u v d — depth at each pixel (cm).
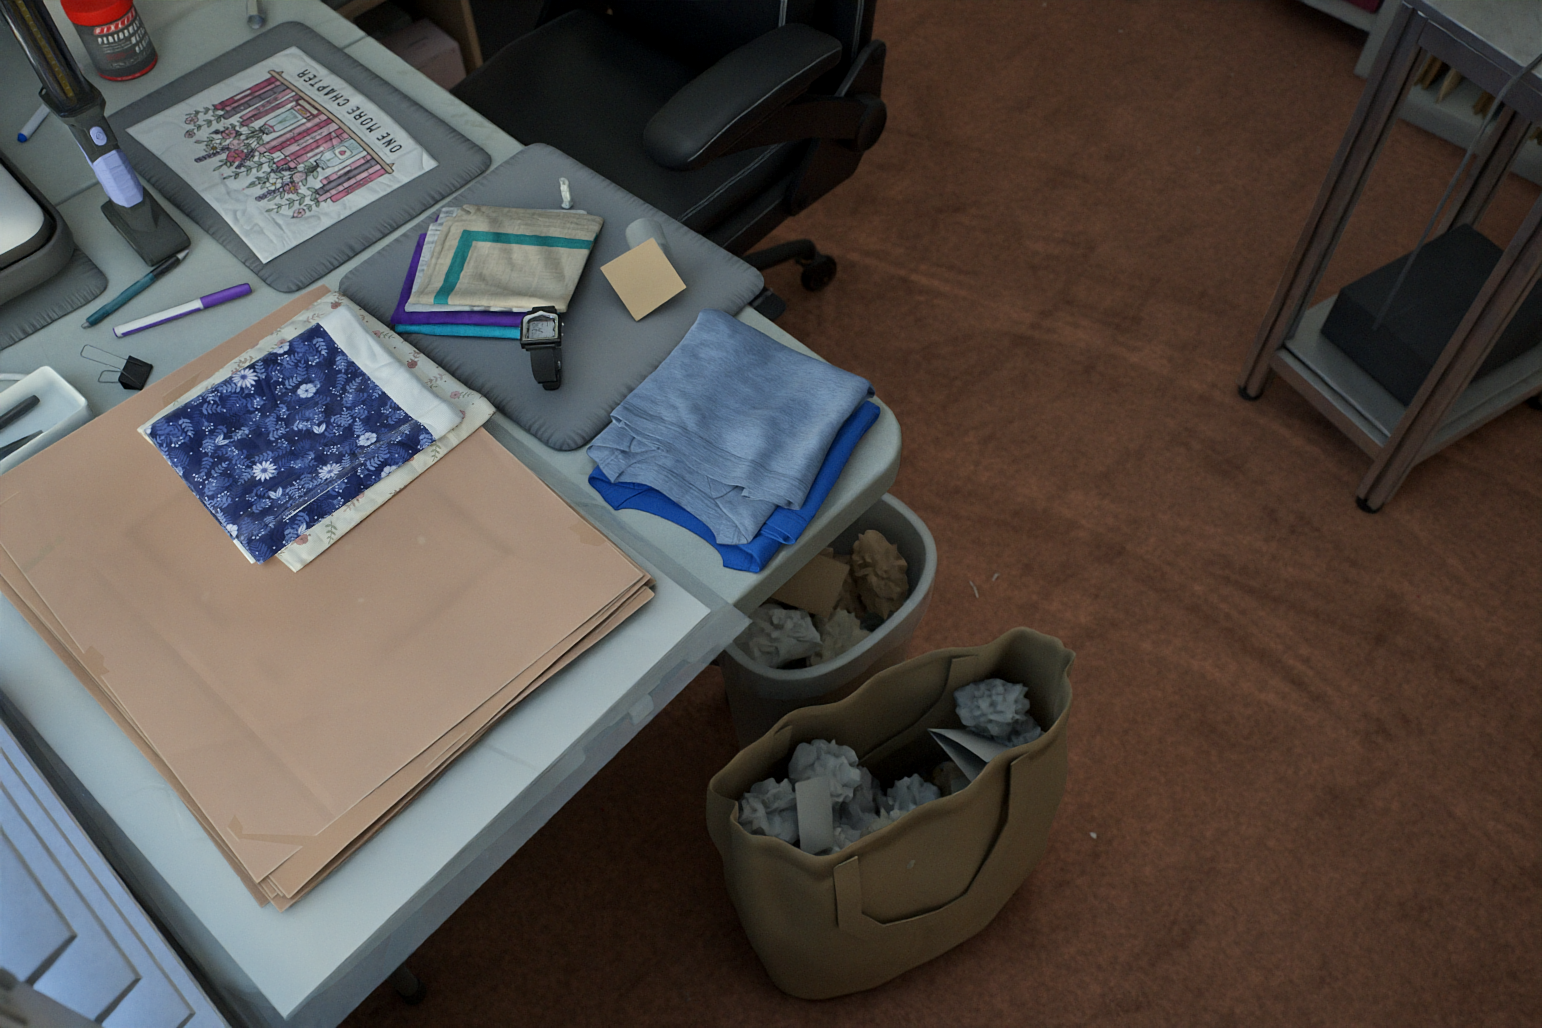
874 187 251.8
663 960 168.5
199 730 104.3
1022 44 276.6
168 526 115.8
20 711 107.8
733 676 150.7
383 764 102.4
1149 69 271.1
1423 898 171.4
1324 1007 163.8
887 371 225.0
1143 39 276.9
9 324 133.3
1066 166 254.3
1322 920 170.0
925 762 166.0
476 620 109.7
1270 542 203.6
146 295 136.2
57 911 65.8
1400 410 199.3
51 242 133.6
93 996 71.3
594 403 125.5
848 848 129.9
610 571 112.3
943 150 257.6
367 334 126.6
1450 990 164.7
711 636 114.5
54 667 109.8
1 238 130.3
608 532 116.7
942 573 201.4
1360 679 189.8
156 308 135.1
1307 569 200.7
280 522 113.5
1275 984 165.5
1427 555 201.8
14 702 108.0
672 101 147.7
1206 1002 164.3
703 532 117.7
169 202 144.4
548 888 174.1
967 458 214.0
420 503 116.8
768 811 135.6
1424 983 165.2
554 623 109.4
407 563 113.1
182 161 147.1
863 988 161.6
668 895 173.3
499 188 143.2
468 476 118.4
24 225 131.5
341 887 98.6
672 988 166.4
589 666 109.0
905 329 230.6
